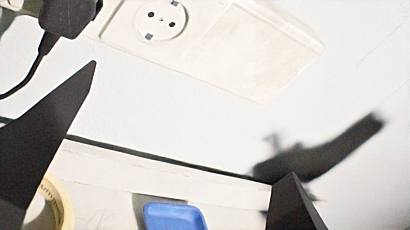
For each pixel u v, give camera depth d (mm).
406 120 604
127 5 265
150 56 306
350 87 490
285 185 139
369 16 401
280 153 566
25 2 239
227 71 361
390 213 981
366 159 669
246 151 536
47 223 363
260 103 410
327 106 508
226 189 521
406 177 808
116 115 413
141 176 443
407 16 415
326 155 612
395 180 799
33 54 324
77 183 419
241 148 527
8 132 67
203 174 491
